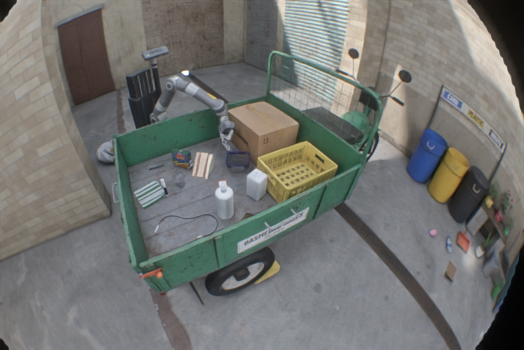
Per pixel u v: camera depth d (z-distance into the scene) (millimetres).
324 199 1067
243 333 1186
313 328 1188
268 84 1638
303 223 1150
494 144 1133
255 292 1401
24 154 1030
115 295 1303
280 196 1301
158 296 1345
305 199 973
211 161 1413
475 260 1261
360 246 1634
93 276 1384
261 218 874
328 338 1121
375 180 2217
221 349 1101
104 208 1756
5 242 1172
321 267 1524
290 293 1388
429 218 1786
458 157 1737
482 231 1473
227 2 4244
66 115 1210
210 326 1216
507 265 715
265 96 1719
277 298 1365
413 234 1667
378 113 901
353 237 1703
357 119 1628
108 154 2300
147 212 1199
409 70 2035
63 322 1022
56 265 1379
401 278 1458
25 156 1043
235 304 1336
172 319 1231
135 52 4081
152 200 1255
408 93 2207
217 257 895
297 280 1458
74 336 969
